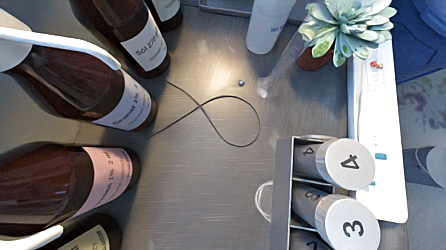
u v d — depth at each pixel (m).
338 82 0.336
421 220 1.084
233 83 0.334
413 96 1.292
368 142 0.280
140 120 0.267
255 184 0.288
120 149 0.258
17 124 0.220
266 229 0.271
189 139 0.306
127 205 0.279
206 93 0.328
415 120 1.246
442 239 1.058
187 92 0.328
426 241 1.055
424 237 1.060
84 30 0.292
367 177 0.161
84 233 0.215
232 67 0.342
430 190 1.128
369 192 0.282
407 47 0.748
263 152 0.301
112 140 0.305
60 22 0.251
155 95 0.327
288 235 0.208
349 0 0.235
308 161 0.202
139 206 0.279
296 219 0.236
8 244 0.077
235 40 0.358
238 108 0.321
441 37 0.639
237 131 0.310
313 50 0.253
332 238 0.148
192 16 0.372
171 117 0.316
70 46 0.100
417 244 1.050
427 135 1.219
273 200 0.275
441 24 0.606
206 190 0.285
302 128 0.312
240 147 0.303
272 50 0.353
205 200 0.281
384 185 0.285
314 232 0.247
